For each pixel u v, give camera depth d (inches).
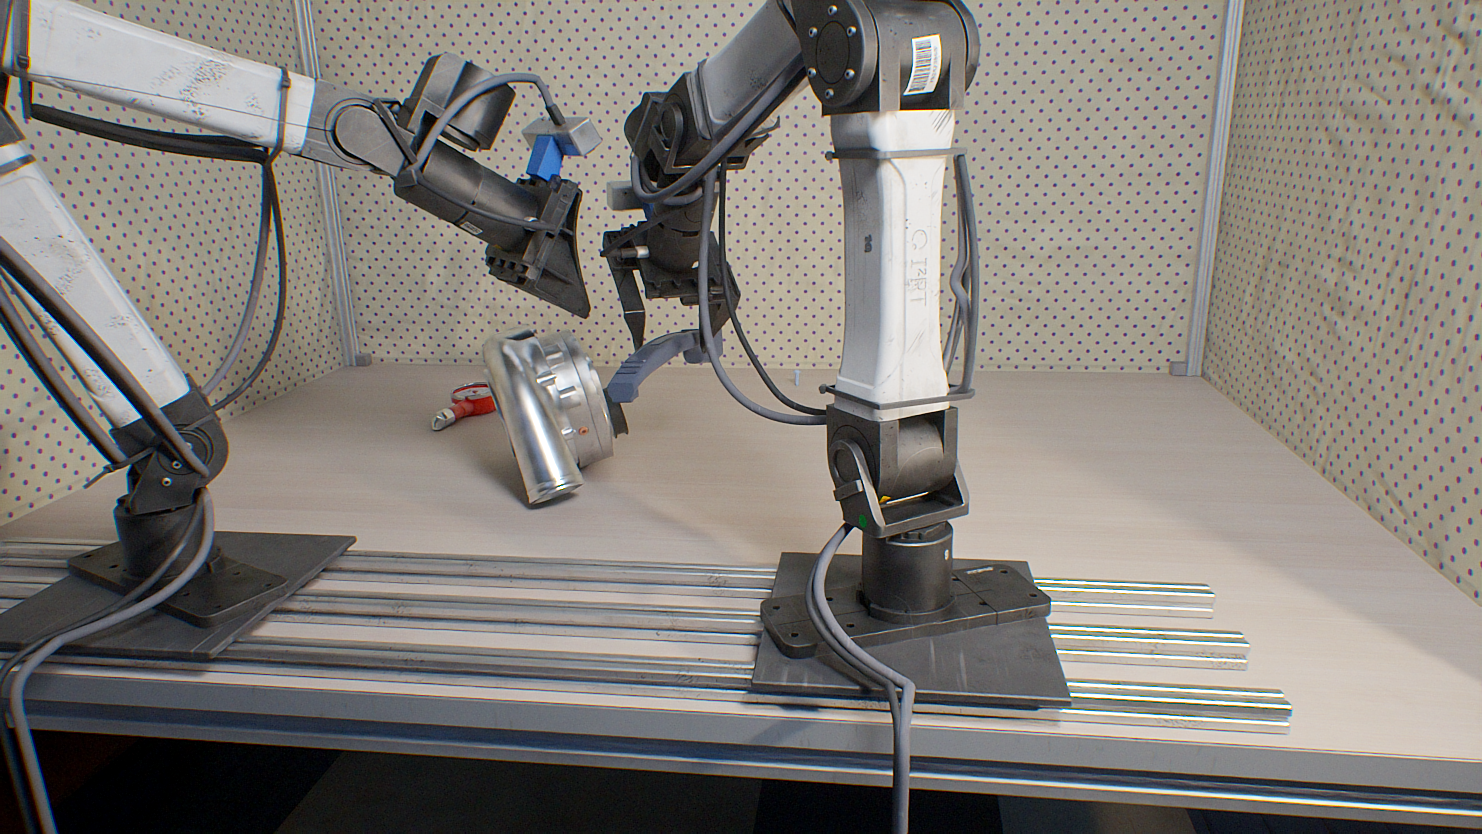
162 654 26.82
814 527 36.27
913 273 24.73
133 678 27.41
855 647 24.50
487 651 26.71
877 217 24.38
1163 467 41.50
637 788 58.18
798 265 57.35
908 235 24.40
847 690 24.27
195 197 48.62
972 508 37.67
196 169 48.66
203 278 49.29
